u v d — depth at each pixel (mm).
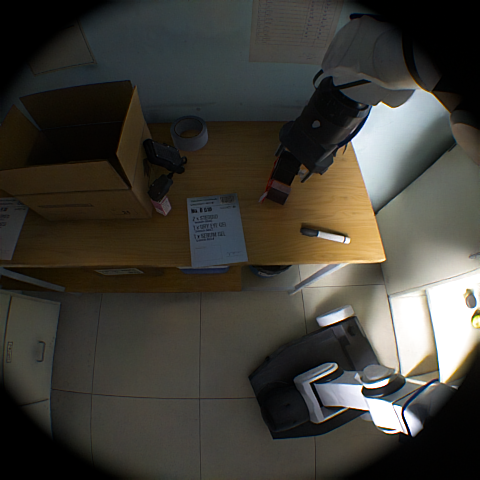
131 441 1096
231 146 727
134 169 511
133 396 1186
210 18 491
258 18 492
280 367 1103
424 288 1037
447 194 878
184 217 634
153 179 647
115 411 1153
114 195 515
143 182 572
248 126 760
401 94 271
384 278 1328
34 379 988
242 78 647
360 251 600
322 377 949
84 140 625
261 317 1352
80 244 602
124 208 572
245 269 1458
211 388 1211
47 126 564
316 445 1096
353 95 299
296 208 646
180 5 457
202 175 685
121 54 559
